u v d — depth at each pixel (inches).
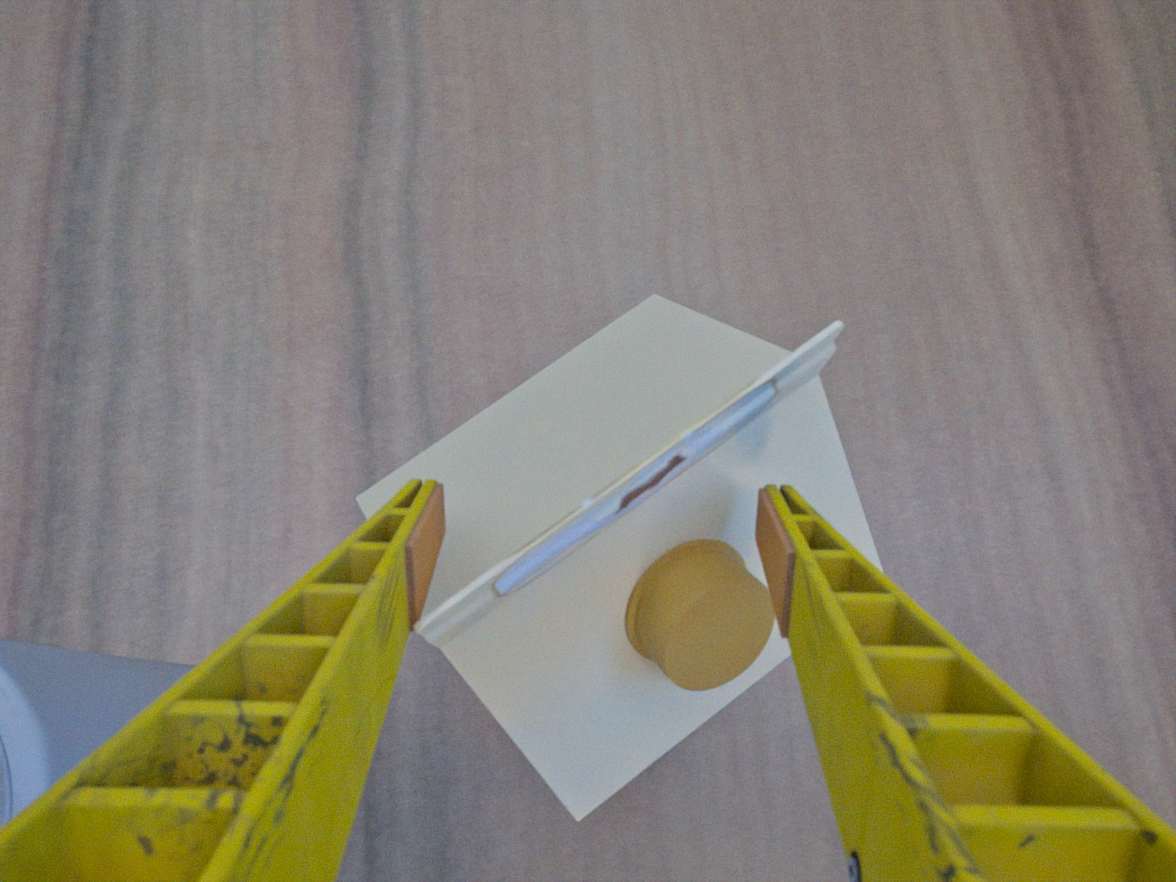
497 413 7.30
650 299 7.67
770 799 14.51
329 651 3.78
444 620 5.07
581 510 4.98
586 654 6.09
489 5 18.06
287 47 17.75
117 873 2.99
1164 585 15.45
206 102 17.43
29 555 15.26
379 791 14.44
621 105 17.56
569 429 6.63
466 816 14.37
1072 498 15.80
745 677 6.88
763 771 14.61
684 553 6.06
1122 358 16.45
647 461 5.06
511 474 6.50
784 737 14.74
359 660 4.00
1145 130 17.60
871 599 4.30
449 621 5.12
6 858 2.73
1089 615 15.31
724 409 5.14
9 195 16.88
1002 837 2.88
